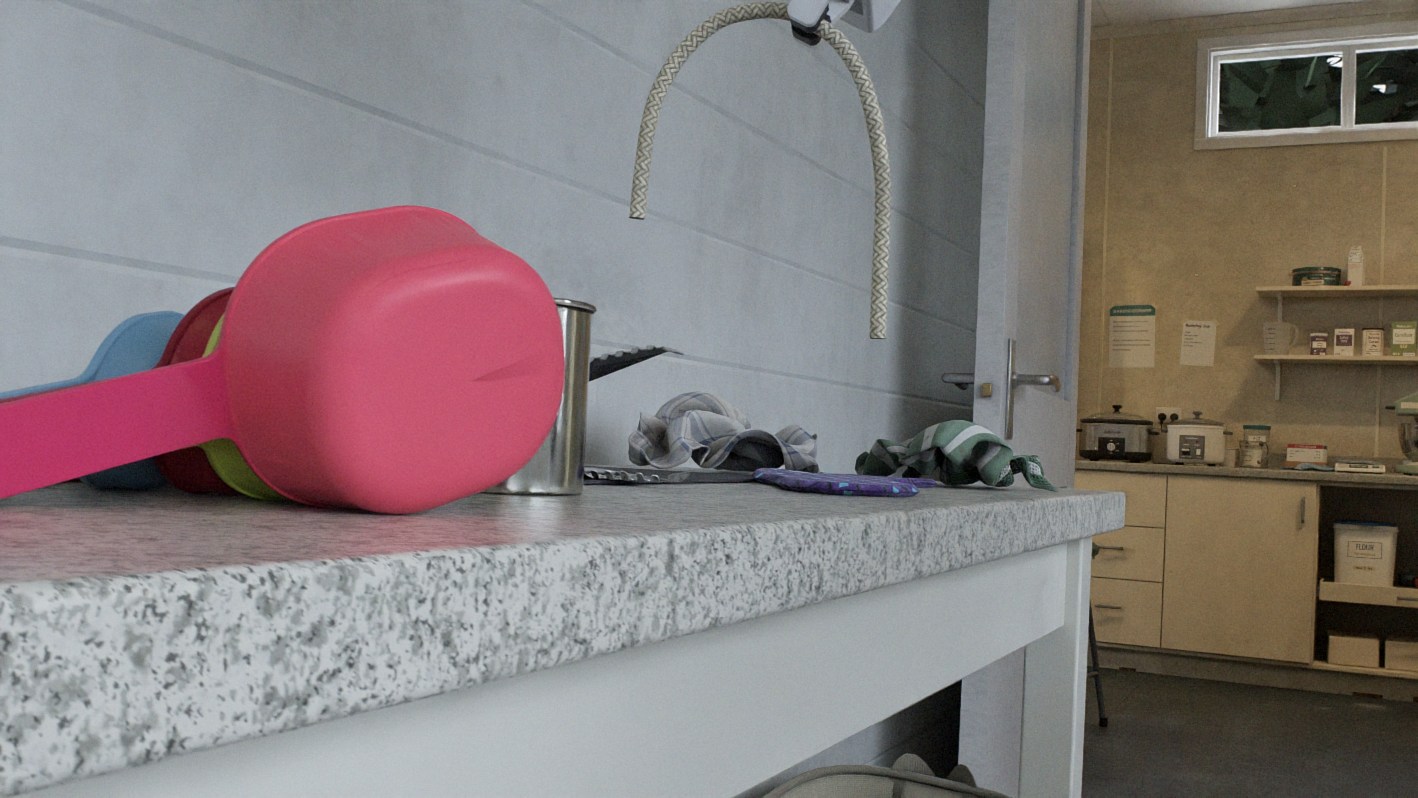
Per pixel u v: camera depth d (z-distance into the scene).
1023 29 1.945
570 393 0.541
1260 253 5.853
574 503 0.488
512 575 0.295
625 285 1.274
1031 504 0.766
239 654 0.223
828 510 0.525
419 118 0.990
